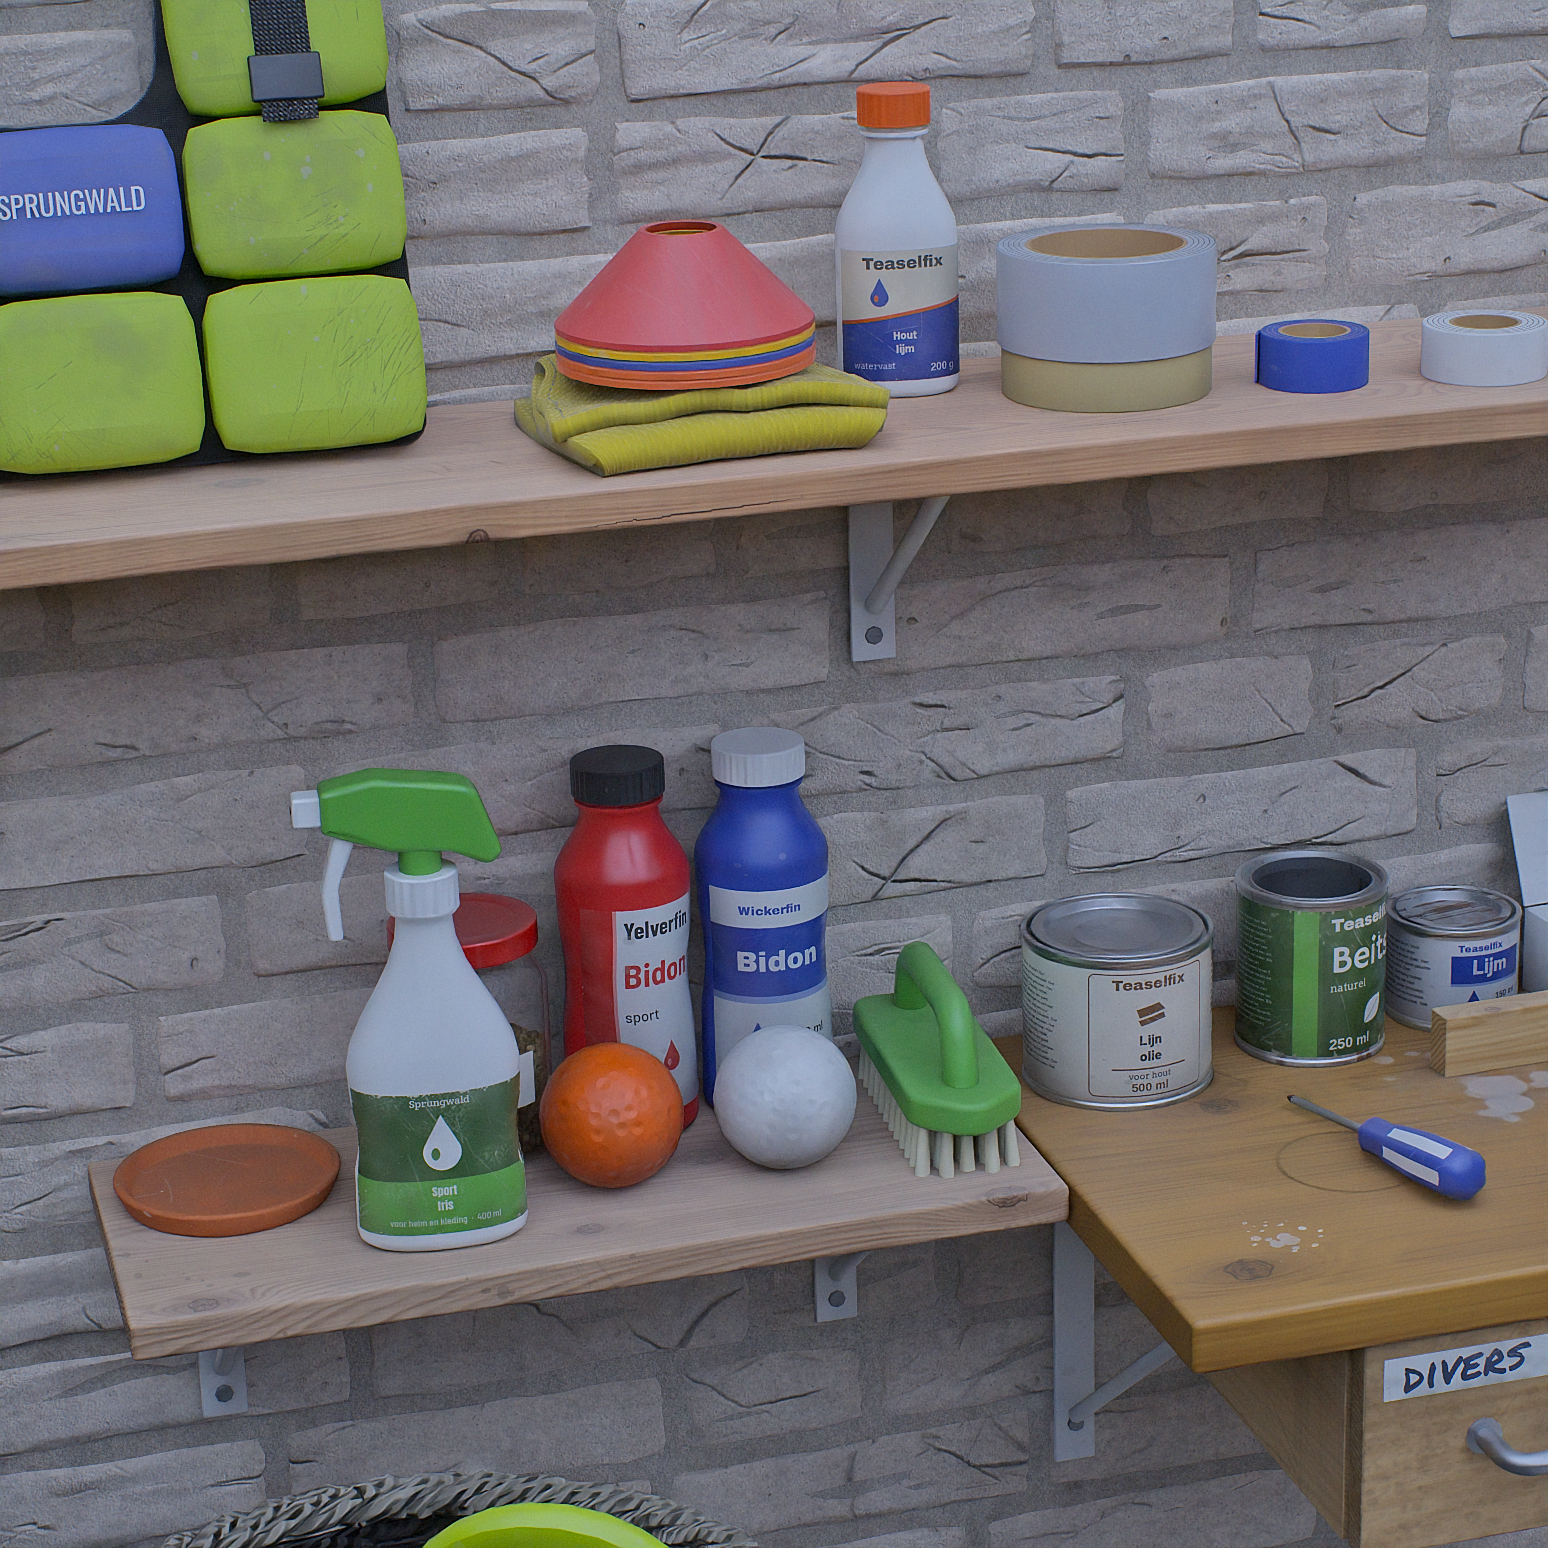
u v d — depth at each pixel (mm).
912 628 1978
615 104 1852
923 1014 1977
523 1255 1818
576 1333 2050
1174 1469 2186
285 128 1746
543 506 1692
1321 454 1790
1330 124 1955
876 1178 1889
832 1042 1971
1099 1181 1878
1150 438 1764
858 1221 1848
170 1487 2010
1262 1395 1901
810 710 1977
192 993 1932
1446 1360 1782
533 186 1852
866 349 1842
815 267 1902
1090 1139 1927
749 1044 1883
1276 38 1933
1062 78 1911
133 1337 1761
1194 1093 1973
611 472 1714
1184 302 1802
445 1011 1789
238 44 1741
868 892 2016
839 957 2024
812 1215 1850
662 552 1927
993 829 2026
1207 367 1834
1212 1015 2079
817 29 1867
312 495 1703
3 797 1874
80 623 1856
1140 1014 1942
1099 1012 1943
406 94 1820
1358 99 1957
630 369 1733
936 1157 1897
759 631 1954
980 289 1932
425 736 1925
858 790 1998
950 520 1965
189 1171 1910
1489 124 1980
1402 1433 1788
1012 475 1750
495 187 1848
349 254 1752
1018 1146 1921
